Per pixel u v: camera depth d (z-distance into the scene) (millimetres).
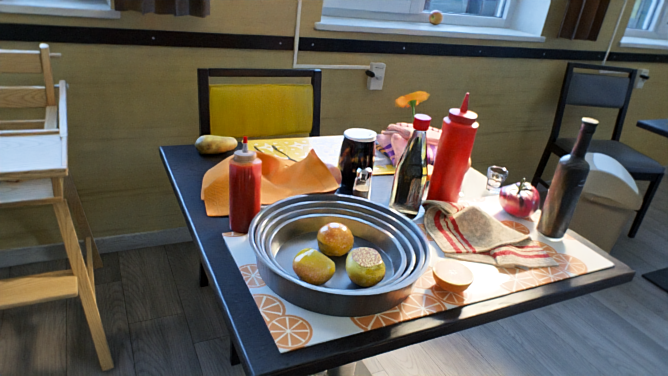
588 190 2098
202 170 1146
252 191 886
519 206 1080
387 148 1313
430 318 767
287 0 1925
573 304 2123
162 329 1694
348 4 2261
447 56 2395
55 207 1347
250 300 753
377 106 2343
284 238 896
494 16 2732
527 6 2659
